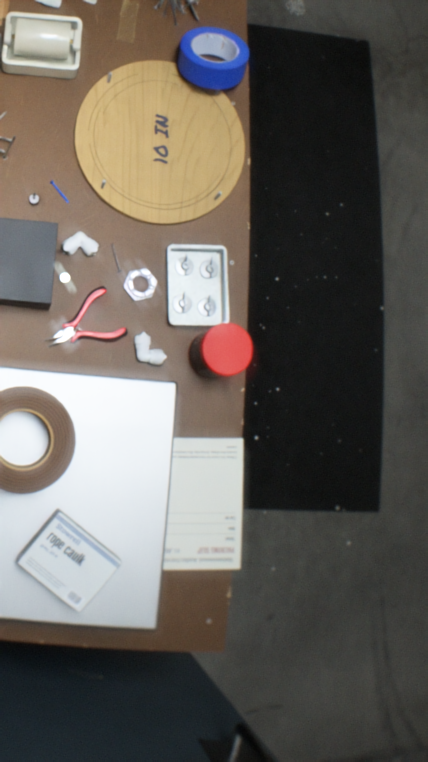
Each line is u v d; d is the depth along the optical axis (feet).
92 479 3.303
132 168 3.909
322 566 6.037
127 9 4.212
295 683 5.753
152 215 3.839
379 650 5.799
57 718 3.304
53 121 4.028
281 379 6.499
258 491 6.231
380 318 6.631
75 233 3.859
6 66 4.014
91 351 3.695
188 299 3.739
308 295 6.700
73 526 3.093
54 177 3.942
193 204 3.852
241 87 4.073
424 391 6.436
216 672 5.811
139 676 4.193
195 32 4.005
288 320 6.644
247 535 6.138
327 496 6.198
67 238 3.852
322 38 7.431
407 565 6.003
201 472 3.515
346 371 6.502
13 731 3.053
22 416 3.385
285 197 6.959
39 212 3.892
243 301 3.750
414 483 6.207
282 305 6.679
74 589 3.019
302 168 7.037
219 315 3.729
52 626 3.333
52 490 3.292
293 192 6.975
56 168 3.955
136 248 3.833
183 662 4.630
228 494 3.482
